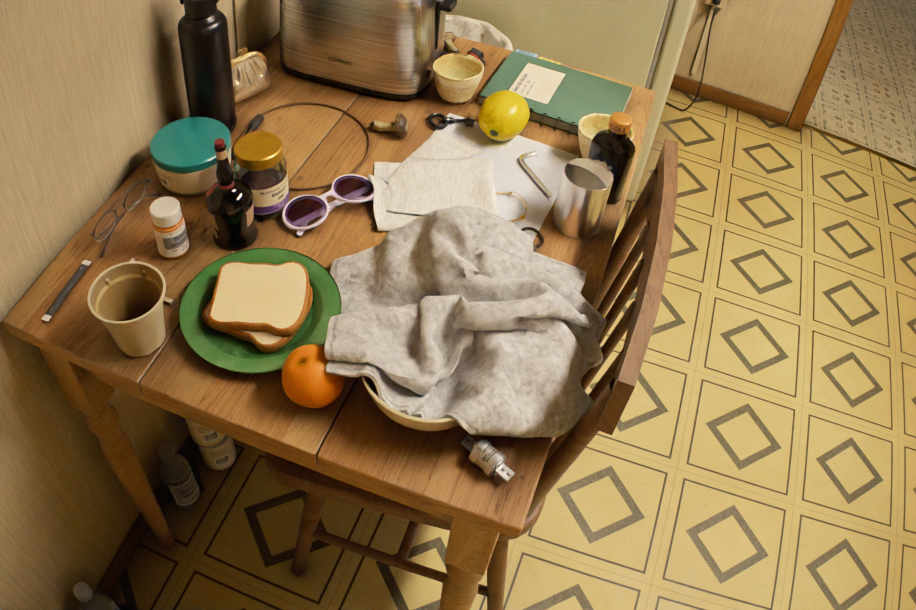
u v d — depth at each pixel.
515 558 1.535
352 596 1.452
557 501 1.628
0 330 0.902
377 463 0.815
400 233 0.959
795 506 1.656
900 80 3.118
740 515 1.634
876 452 1.767
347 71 1.221
